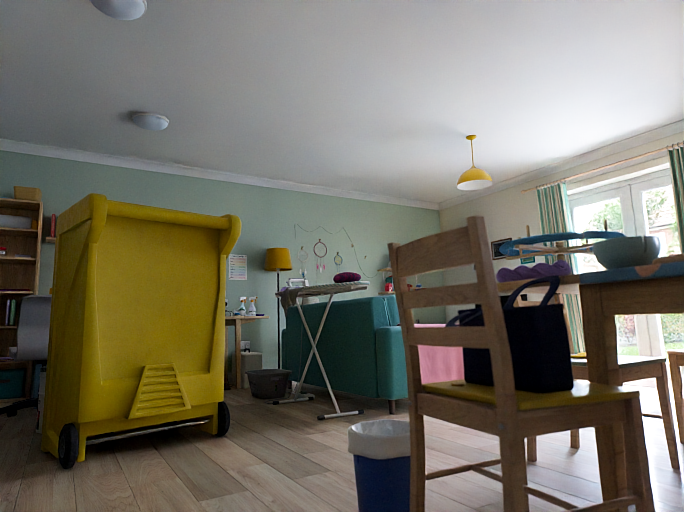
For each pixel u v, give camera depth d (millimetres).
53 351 2527
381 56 3185
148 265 2483
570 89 3734
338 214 6287
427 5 2692
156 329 2476
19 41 2934
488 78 3520
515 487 963
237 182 5592
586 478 1837
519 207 5985
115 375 2316
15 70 3253
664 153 4557
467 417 1105
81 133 4296
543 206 5541
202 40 2957
